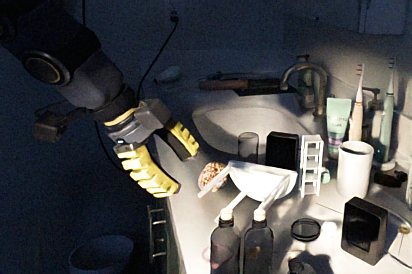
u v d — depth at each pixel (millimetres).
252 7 1635
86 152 1449
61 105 1376
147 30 1458
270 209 710
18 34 333
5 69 1276
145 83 1384
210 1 1546
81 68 366
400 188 830
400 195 801
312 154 749
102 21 1380
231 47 1630
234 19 1609
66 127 449
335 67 1326
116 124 405
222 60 1602
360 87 830
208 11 1551
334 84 1292
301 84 1342
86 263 1486
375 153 991
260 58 1682
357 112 835
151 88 1335
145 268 1663
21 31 331
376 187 824
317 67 1177
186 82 1445
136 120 409
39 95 1337
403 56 1011
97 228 1529
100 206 1516
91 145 1452
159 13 1465
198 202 710
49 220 1440
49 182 1412
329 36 1356
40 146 1373
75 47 364
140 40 1454
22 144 1345
